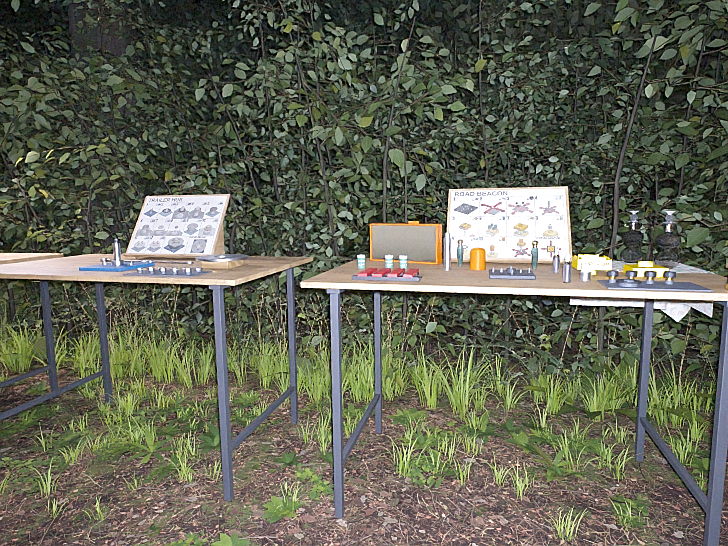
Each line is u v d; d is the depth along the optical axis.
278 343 2.723
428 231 1.759
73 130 3.181
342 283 1.339
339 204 3.728
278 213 2.774
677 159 2.257
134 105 3.678
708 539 1.218
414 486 1.637
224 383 1.525
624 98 2.227
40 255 2.325
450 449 1.826
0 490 1.648
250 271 1.615
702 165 2.977
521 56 2.497
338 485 1.467
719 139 2.156
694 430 1.915
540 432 1.975
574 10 4.681
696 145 2.665
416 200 2.716
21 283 3.613
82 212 3.832
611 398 2.200
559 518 1.414
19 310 3.419
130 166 2.991
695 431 1.940
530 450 1.840
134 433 1.938
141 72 2.899
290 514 1.485
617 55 4.099
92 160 2.984
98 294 2.316
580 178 2.934
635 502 1.453
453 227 1.792
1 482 1.643
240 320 2.918
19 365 2.837
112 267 1.682
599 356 2.112
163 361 2.618
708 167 3.191
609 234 2.585
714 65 3.089
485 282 1.314
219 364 1.518
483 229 1.760
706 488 1.574
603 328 2.203
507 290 1.228
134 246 2.102
